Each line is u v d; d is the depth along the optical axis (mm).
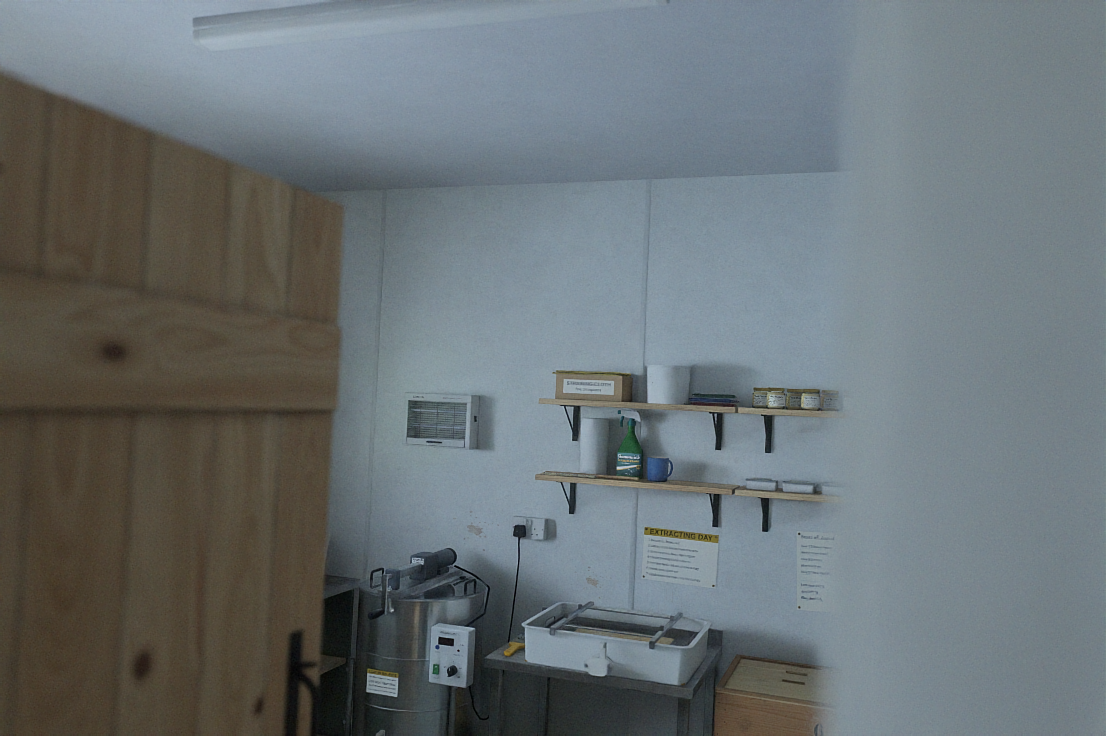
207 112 3111
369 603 3454
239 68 2660
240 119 3172
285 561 1339
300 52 2508
